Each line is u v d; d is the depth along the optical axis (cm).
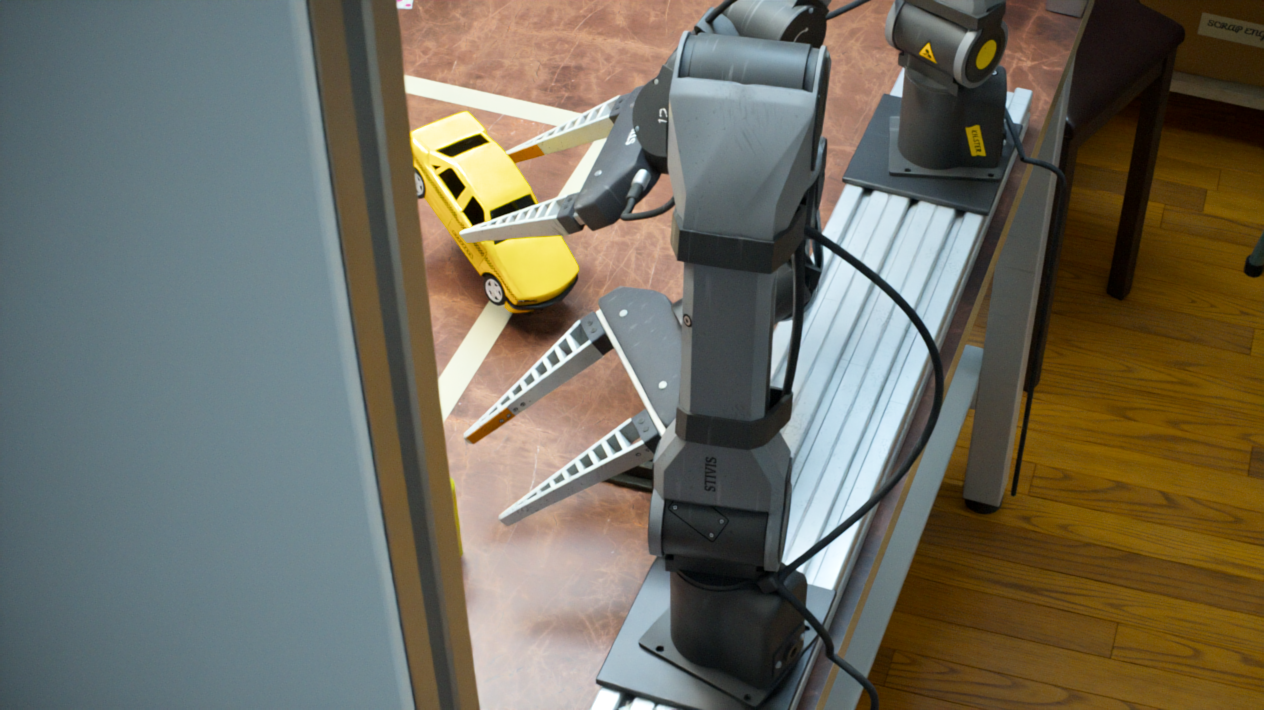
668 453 124.1
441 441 57.1
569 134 162.1
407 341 53.1
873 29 196.4
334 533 54.4
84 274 50.6
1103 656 238.5
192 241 48.3
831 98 188.2
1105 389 270.9
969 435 264.2
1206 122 314.1
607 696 133.9
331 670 59.3
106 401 54.0
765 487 124.1
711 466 123.6
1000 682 235.5
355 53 46.7
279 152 45.2
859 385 155.7
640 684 134.0
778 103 112.1
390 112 48.3
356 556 54.8
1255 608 244.1
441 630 61.5
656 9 197.9
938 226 169.2
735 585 129.0
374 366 51.2
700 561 128.9
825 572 142.1
